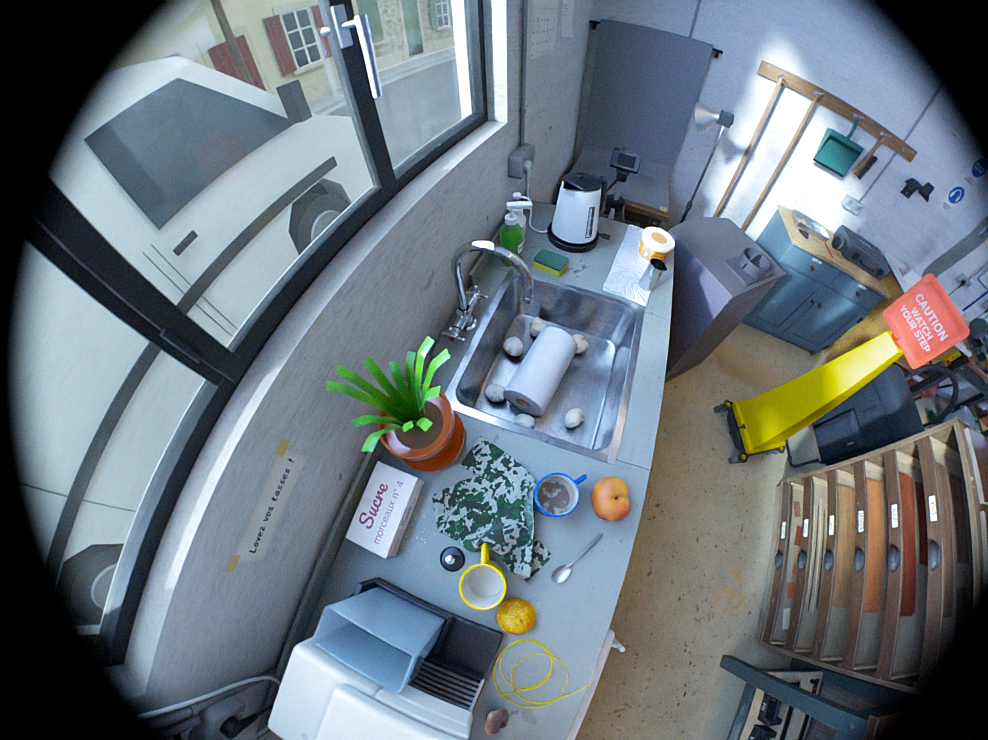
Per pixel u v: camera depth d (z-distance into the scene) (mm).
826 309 1496
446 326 858
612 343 988
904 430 779
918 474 692
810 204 1359
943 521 457
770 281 1026
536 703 409
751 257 1049
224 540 288
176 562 220
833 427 1183
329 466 509
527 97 786
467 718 273
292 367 372
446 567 536
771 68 877
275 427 363
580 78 1277
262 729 267
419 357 447
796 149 1155
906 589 494
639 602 1194
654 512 1401
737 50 897
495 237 915
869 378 807
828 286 1382
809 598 902
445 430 564
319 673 258
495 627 488
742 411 1482
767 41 787
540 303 969
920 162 736
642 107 1338
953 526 442
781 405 1215
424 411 526
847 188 1141
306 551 475
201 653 225
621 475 634
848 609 729
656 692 968
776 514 1332
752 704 729
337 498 554
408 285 604
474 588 518
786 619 984
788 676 763
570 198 813
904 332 636
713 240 1114
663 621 1142
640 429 683
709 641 1069
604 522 588
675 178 1678
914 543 565
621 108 1388
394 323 600
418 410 557
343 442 538
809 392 1055
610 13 979
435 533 573
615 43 1081
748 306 1216
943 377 1132
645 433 679
